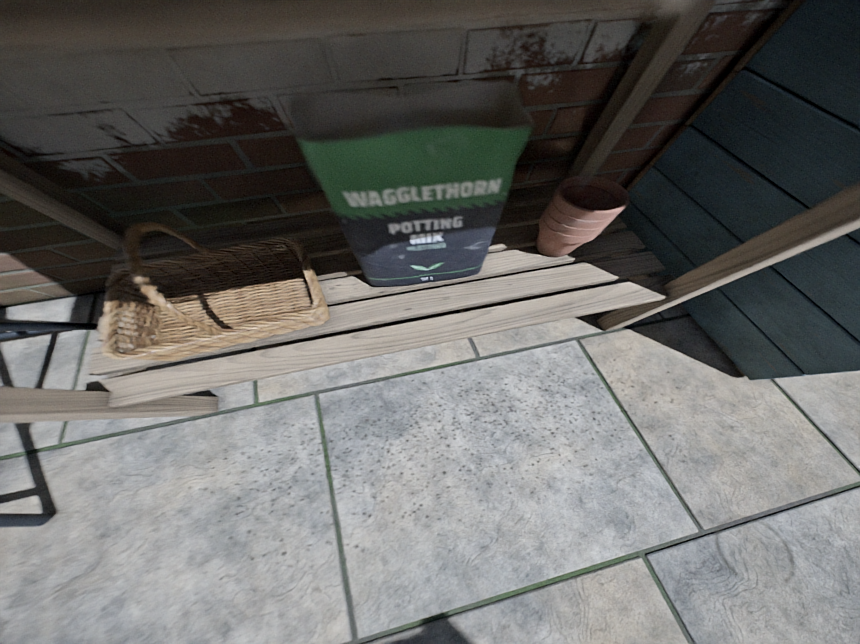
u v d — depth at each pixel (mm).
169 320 539
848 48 451
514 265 628
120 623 523
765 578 569
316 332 542
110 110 448
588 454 672
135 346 470
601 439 689
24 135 455
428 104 331
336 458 660
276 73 448
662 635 528
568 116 635
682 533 602
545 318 563
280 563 568
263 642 514
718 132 638
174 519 599
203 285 576
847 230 366
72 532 586
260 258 625
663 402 734
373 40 434
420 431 691
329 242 651
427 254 480
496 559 576
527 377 760
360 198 338
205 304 555
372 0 81
